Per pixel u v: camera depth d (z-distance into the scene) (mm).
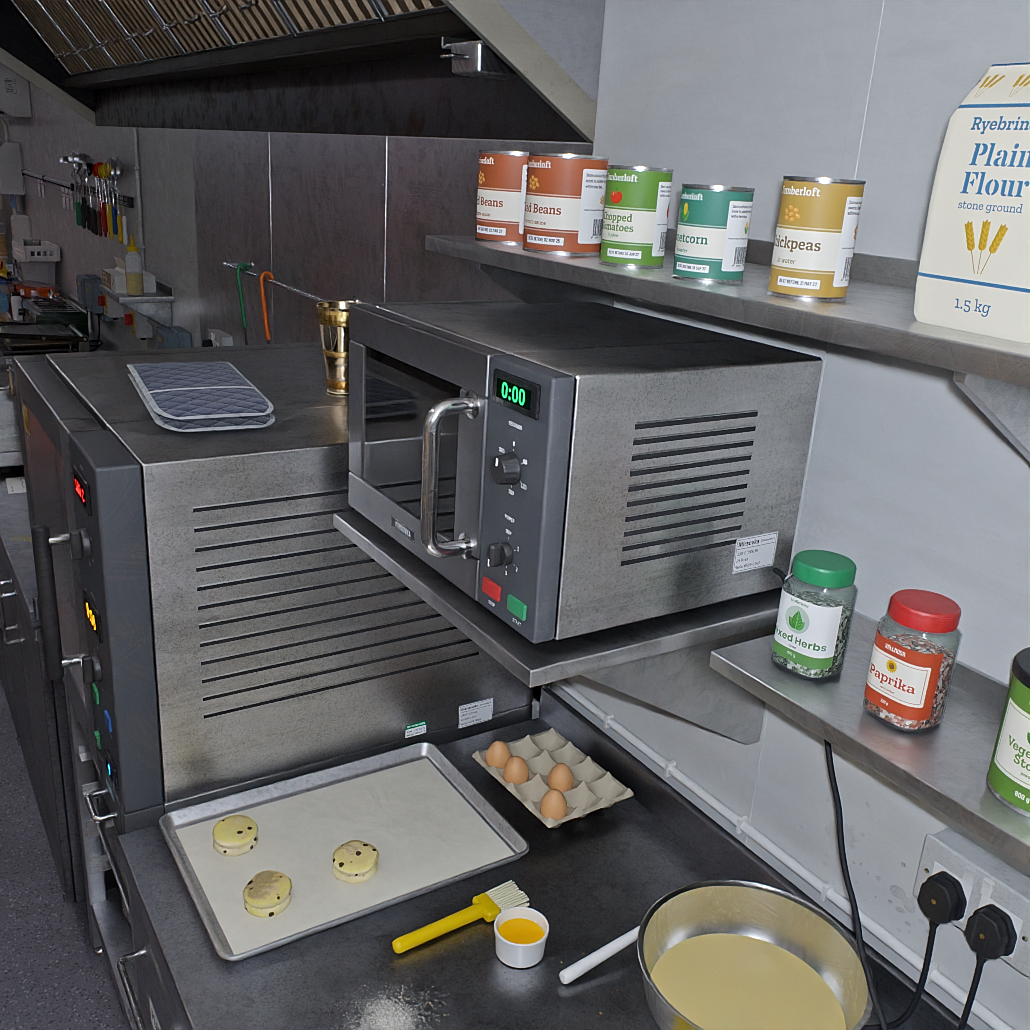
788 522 1245
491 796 1621
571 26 1469
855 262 1166
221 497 1420
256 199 2868
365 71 2176
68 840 2363
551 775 1605
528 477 1046
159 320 3825
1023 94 754
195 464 1385
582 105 1520
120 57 3497
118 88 4075
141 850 1447
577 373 1007
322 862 1443
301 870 1424
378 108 2147
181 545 1411
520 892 1387
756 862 1412
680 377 1073
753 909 1296
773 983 1227
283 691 1575
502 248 1288
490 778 1667
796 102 1217
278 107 2631
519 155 1313
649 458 1086
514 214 1337
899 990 1222
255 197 2873
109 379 1798
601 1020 1209
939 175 807
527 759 1675
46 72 4364
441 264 2006
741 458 1163
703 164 1362
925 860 1151
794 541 1311
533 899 1400
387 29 1790
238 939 1294
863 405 1192
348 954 1284
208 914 1332
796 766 1362
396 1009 1206
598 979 1270
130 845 1456
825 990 1221
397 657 1672
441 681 1739
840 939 1220
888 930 1264
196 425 1495
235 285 3132
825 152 1191
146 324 4112
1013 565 1057
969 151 780
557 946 1319
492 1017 1203
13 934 2475
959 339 759
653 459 1090
